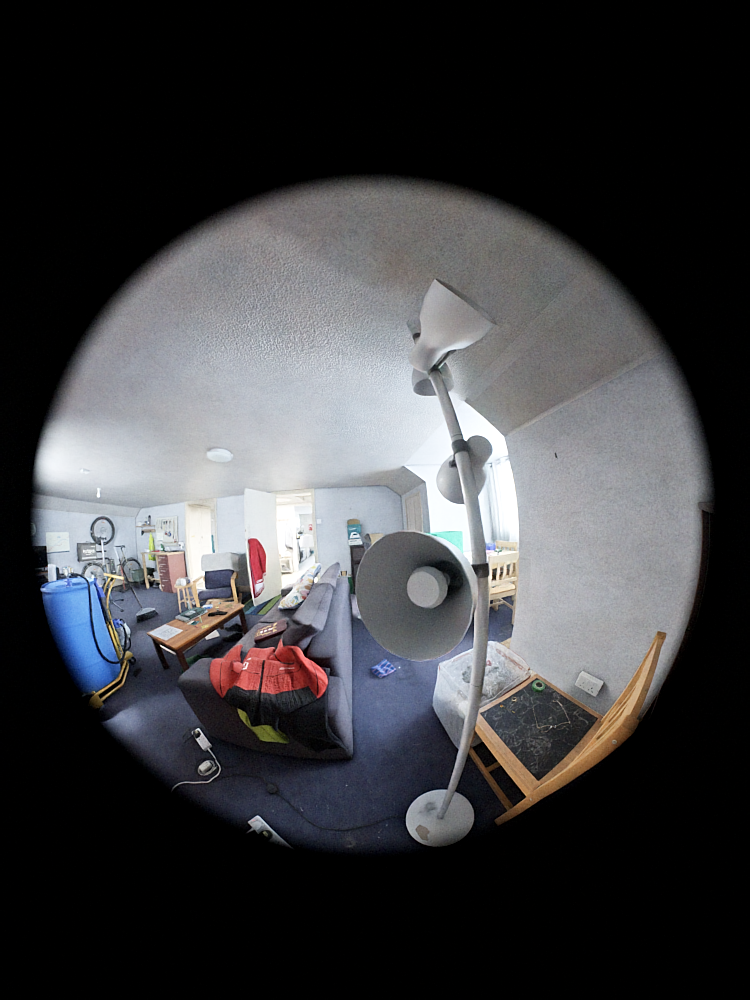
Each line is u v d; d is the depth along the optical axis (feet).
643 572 0.726
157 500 7.601
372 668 3.969
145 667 1.707
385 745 1.696
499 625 4.962
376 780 0.998
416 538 0.663
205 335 1.078
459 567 0.684
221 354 1.487
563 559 2.164
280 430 4.054
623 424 0.886
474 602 0.388
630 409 0.706
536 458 2.652
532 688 1.301
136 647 2.120
